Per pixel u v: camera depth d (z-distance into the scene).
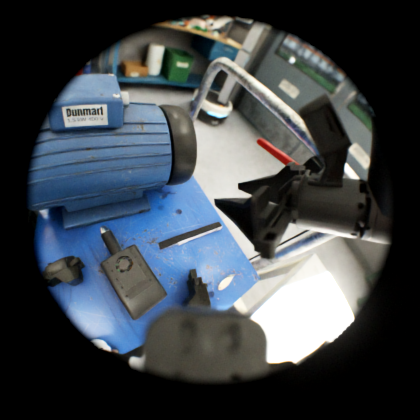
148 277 0.244
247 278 0.344
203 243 0.351
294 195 0.163
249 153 2.104
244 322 0.056
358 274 1.666
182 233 0.345
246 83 0.325
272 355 0.271
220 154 1.849
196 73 2.632
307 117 0.121
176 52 1.991
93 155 0.197
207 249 0.347
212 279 0.316
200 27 1.596
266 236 0.127
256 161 2.062
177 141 0.258
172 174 0.288
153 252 0.302
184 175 0.299
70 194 0.208
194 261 0.322
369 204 0.118
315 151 0.268
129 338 0.215
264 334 0.054
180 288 0.285
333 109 0.106
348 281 1.536
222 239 0.374
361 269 1.740
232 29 2.138
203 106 1.933
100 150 0.200
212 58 1.983
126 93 0.206
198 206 0.399
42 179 0.169
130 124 0.219
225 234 0.385
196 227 0.366
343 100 1.581
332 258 1.627
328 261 1.578
